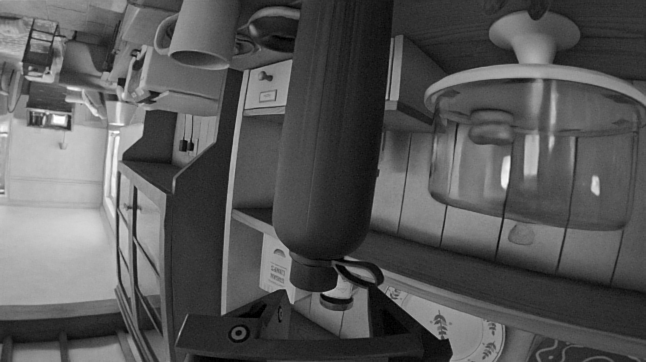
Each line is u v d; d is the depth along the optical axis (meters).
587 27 0.223
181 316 0.682
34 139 4.001
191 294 0.703
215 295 0.758
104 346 1.566
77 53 2.244
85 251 3.030
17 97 3.608
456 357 0.442
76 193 4.760
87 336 1.569
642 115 0.183
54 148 4.340
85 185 4.899
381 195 0.599
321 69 0.207
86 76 2.348
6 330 1.092
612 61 0.265
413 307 0.507
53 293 1.919
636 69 0.253
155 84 0.639
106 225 4.130
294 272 0.237
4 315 1.130
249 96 0.623
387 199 0.588
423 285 0.330
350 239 0.216
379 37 0.214
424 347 0.103
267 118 0.634
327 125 0.206
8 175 3.620
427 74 0.432
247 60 0.573
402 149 0.572
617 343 0.166
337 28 0.204
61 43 2.511
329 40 0.205
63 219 3.903
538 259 0.380
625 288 0.272
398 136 0.580
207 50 0.290
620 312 0.209
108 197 4.867
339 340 0.087
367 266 0.206
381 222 0.594
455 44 0.370
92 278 2.459
